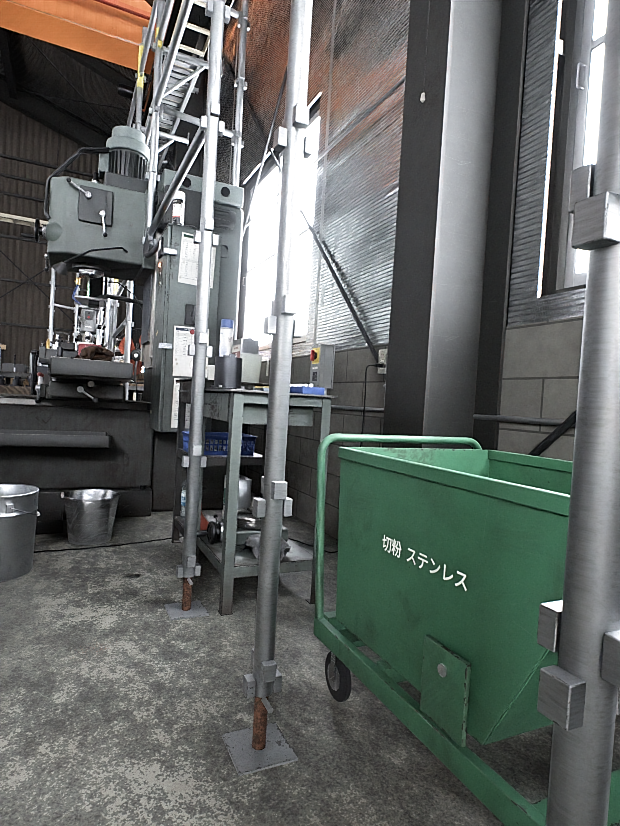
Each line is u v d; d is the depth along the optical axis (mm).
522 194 1957
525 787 1154
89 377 2838
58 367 2658
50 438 2965
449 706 966
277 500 1193
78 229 3334
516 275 1967
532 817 781
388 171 2812
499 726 904
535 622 831
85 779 1101
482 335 2091
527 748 1290
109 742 1221
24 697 1378
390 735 1309
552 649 493
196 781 1114
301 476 3681
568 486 1415
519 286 1952
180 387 2882
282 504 1209
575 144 1860
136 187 3511
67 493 2862
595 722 454
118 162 3583
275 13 4600
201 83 7086
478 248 2080
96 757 1169
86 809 1022
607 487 449
